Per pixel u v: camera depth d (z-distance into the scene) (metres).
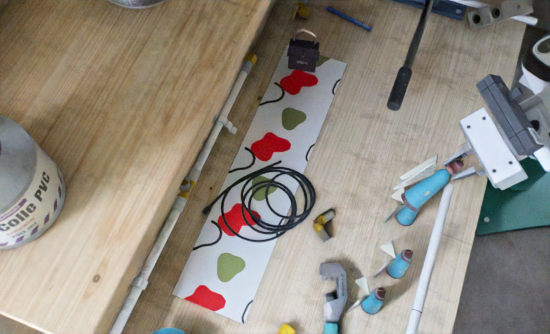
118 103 0.412
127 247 0.365
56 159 0.392
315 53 1.170
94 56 0.430
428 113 1.196
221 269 1.045
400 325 1.006
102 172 0.388
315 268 1.049
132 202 0.379
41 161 0.343
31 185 0.330
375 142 1.166
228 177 1.127
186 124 0.405
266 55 1.261
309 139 1.166
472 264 1.970
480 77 1.236
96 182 0.385
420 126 1.182
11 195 0.320
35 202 0.341
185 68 0.426
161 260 1.055
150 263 0.903
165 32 0.441
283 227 1.073
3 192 0.318
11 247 0.362
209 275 1.040
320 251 1.063
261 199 1.106
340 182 1.126
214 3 0.453
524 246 2.000
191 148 0.401
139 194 0.381
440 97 1.214
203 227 1.081
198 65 0.427
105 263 0.361
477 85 0.778
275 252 1.062
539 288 1.936
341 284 1.005
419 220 1.092
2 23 0.443
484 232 2.008
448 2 1.309
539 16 2.350
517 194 2.072
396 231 1.082
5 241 0.351
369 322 1.008
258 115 1.190
